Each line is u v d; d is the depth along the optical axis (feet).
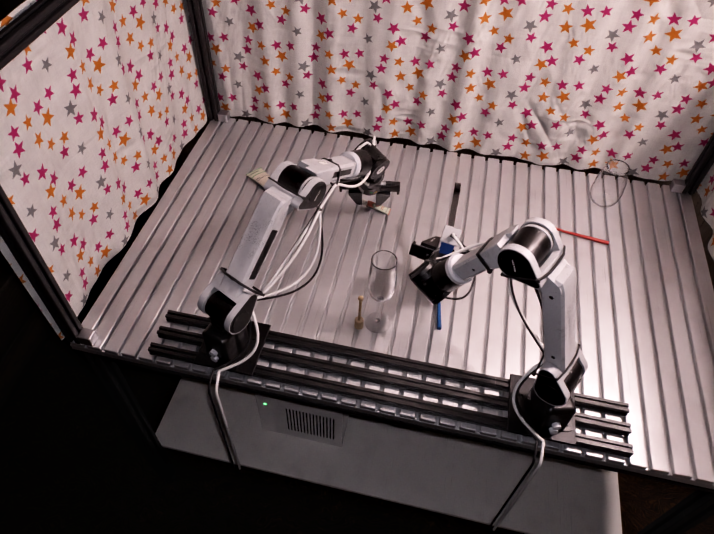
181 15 5.013
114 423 6.755
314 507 6.173
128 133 4.487
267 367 3.956
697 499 4.000
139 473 6.381
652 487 6.364
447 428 3.818
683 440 3.730
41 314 7.324
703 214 5.060
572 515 5.431
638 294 4.500
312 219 3.760
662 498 6.289
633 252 4.786
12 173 3.359
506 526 5.358
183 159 6.971
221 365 3.857
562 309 3.010
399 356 4.106
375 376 3.923
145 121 4.785
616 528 5.361
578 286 4.554
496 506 5.474
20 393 6.985
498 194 5.278
